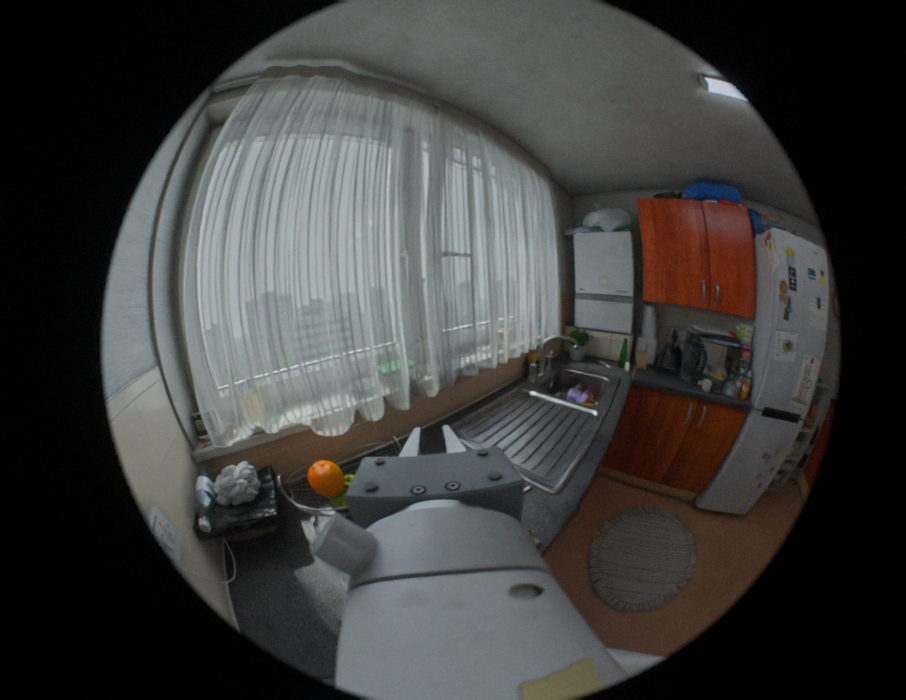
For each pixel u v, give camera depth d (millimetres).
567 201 1445
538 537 323
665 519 689
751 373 478
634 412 1049
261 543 174
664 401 893
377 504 70
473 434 737
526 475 512
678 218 740
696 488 655
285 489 379
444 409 837
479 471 94
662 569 362
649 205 858
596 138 635
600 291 1290
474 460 105
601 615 277
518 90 408
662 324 1220
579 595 456
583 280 1363
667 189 855
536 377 1095
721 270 612
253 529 158
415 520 52
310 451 475
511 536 51
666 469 865
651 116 298
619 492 1088
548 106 483
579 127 585
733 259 516
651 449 961
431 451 641
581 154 829
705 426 673
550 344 1431
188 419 194
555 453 598
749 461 331
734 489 368
